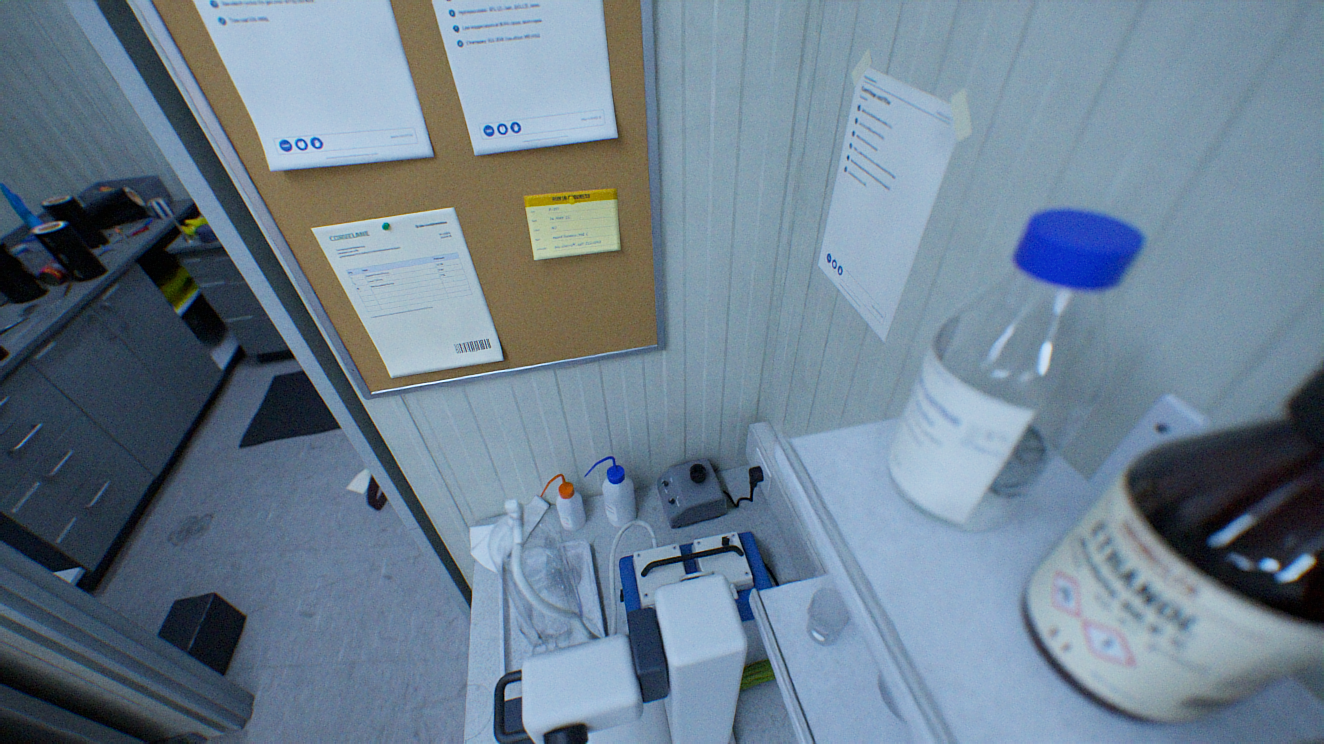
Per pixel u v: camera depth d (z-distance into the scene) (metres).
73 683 1.381
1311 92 0.279
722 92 0.778
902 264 0.643
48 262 2.490
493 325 0.939
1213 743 0.295
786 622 0.645
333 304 0.849
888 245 0.665
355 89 0.669
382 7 0.622
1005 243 0.489
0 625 1.179
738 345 1.114
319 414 2.903
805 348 0.967
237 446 2.752
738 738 0.931
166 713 1.582
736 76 0.767
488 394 1.053
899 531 0.403
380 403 1.009
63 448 2.071
